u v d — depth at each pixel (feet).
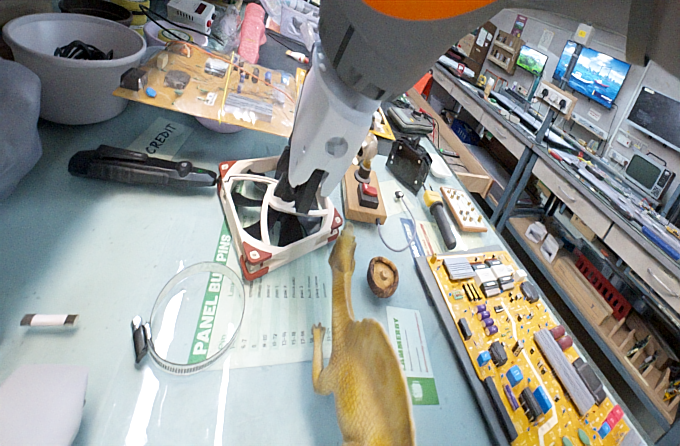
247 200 1.041
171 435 0.483
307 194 0.755
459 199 1.880
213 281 0.777
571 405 0.885
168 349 0.592
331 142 0.722
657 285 3.450
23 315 0.495
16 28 0.796
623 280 4.976
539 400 0.844
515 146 6.237
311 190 0.757
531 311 1.234
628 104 9.867
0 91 0.535
